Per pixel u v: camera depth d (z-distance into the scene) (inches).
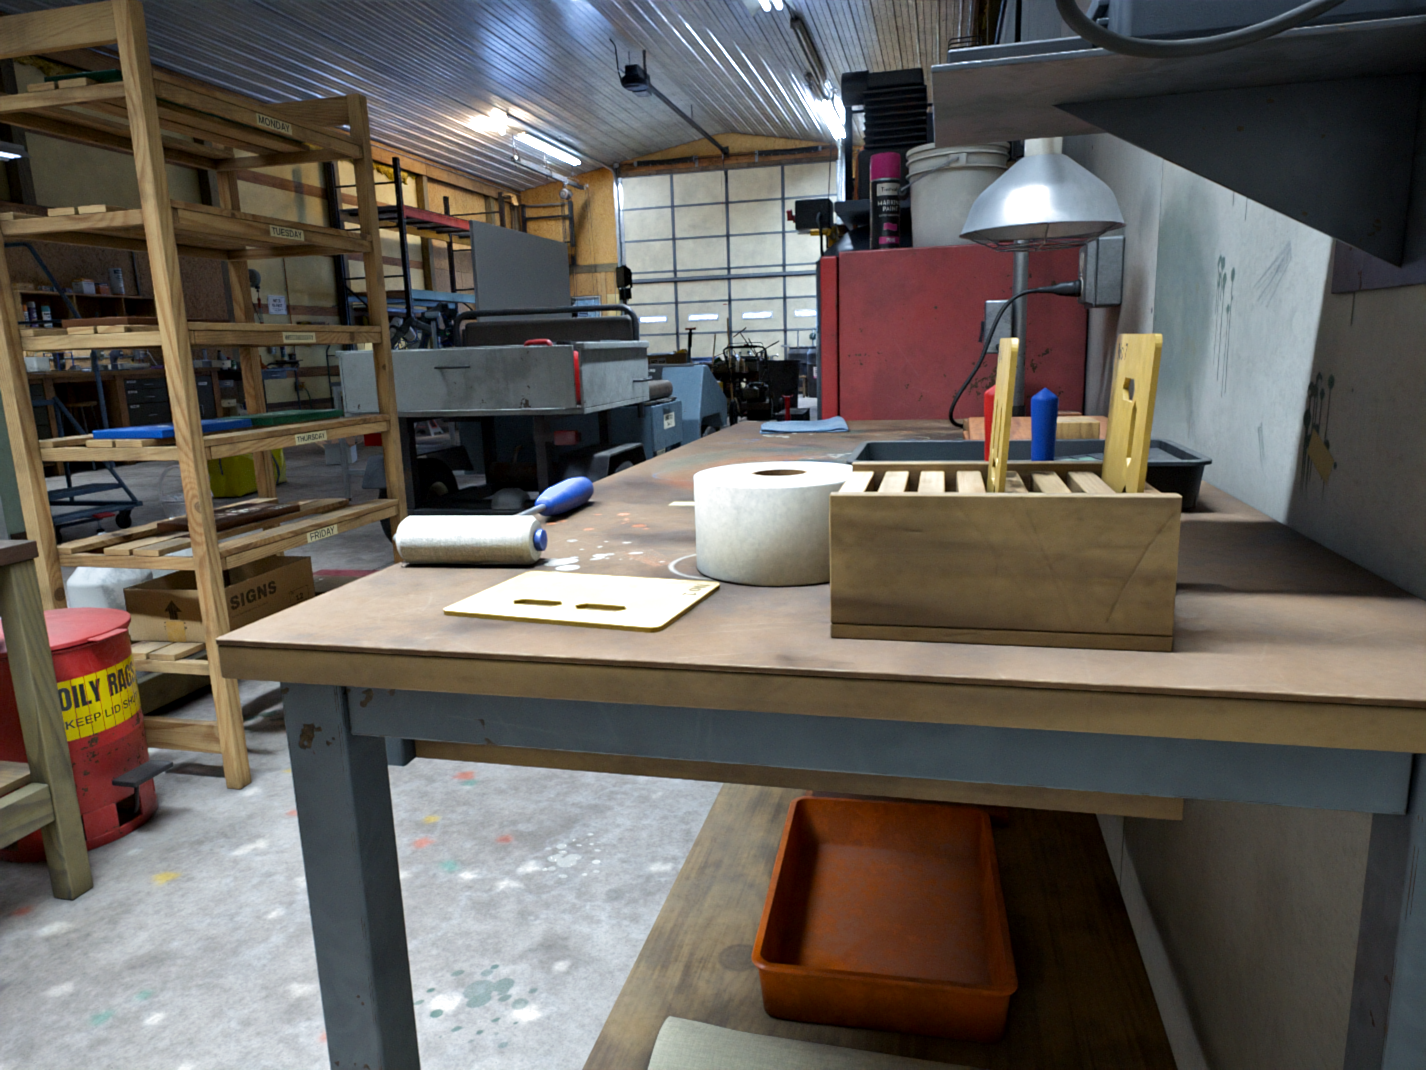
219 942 61.18
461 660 18.85
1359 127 20.91
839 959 42.22
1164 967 42.66
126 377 355.98
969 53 20.97
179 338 75.47
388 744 26.04
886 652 17.83
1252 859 31.06
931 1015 37.10
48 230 77.72
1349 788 16.21
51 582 83.69
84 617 75.18
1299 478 27.51
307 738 21.14
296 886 67.39
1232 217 34.31
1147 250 48.51
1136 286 51.14
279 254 103.02
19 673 63.35
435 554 26.06
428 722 20.50
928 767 17.96
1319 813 25.70
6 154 303.77
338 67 442.36
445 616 21.31
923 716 16.77
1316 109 21.04
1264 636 18.01
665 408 198.13
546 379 151.86
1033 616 17.73
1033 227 53.53
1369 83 20.71
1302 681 15.66
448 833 74.13
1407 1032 16.61
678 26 448.03
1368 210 21.18
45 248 353.91
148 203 73.23
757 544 22.73
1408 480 21.09
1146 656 17.12
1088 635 17.56
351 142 97.05
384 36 420.26
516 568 25.81
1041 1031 37.60
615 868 68.32
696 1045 36.26
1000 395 19.44
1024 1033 37.53
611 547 28.14
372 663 19.37
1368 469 23.07
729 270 715.57
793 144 688.55
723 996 40.25
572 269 746.83
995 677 16.34
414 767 86.25
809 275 702.36
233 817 77.93
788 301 709.86
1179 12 18.76
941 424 64.78
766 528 22.60
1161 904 43.41
